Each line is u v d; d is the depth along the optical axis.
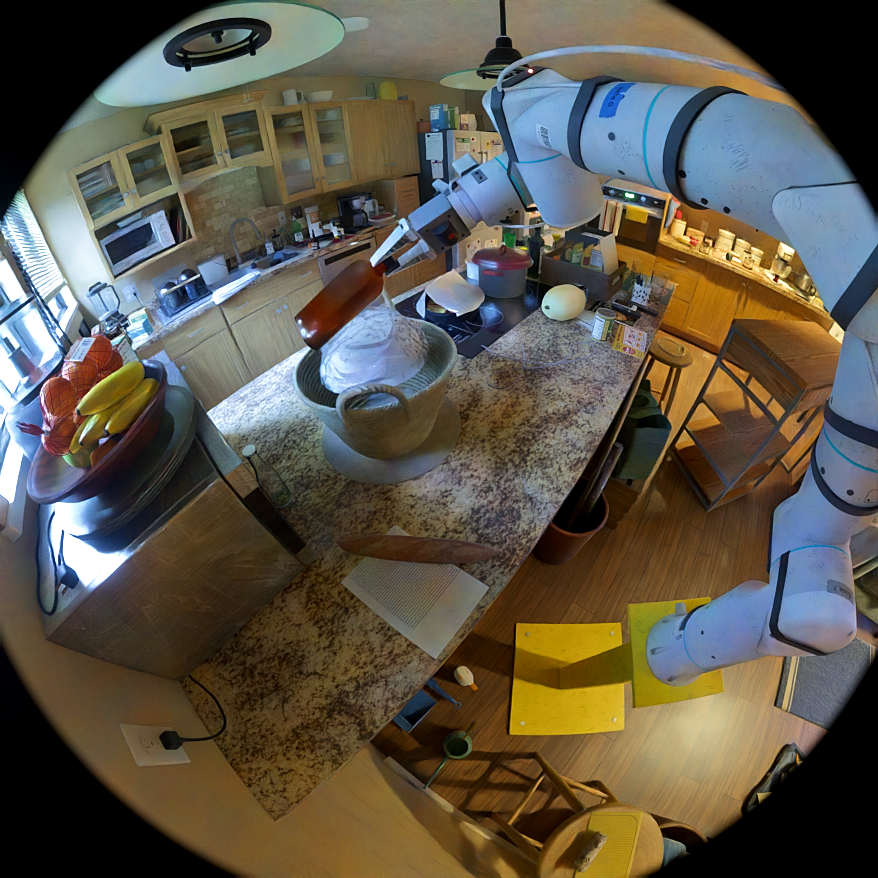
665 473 1.796
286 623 0.553
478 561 0.634
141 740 0.236
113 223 1.307
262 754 0.373
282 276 2.145
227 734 0.389
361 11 0.845
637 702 0.453
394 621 0.559
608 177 2.322
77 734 0.158
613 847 0.349
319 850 0.280
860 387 0.144
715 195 0.163
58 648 0.226
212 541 0.412
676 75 1.328
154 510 0.354
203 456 0.418
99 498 0.346
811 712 0.679
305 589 0.603
